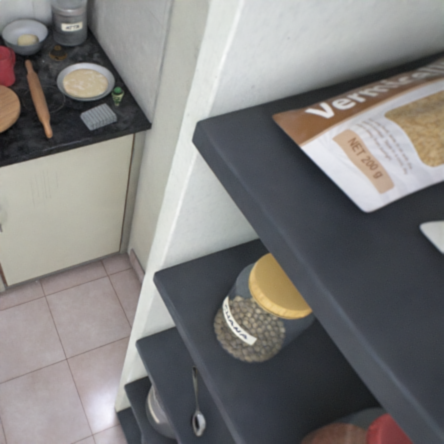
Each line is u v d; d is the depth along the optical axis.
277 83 0.440
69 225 1.690
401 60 0.485
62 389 1.728
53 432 1.642
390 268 0.346
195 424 0.877
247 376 0.615
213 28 0.389
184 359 0.951
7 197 1.428
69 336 1.848
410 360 0.306
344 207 0.380
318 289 0.340
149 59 1.251
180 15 1.047
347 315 0.324
